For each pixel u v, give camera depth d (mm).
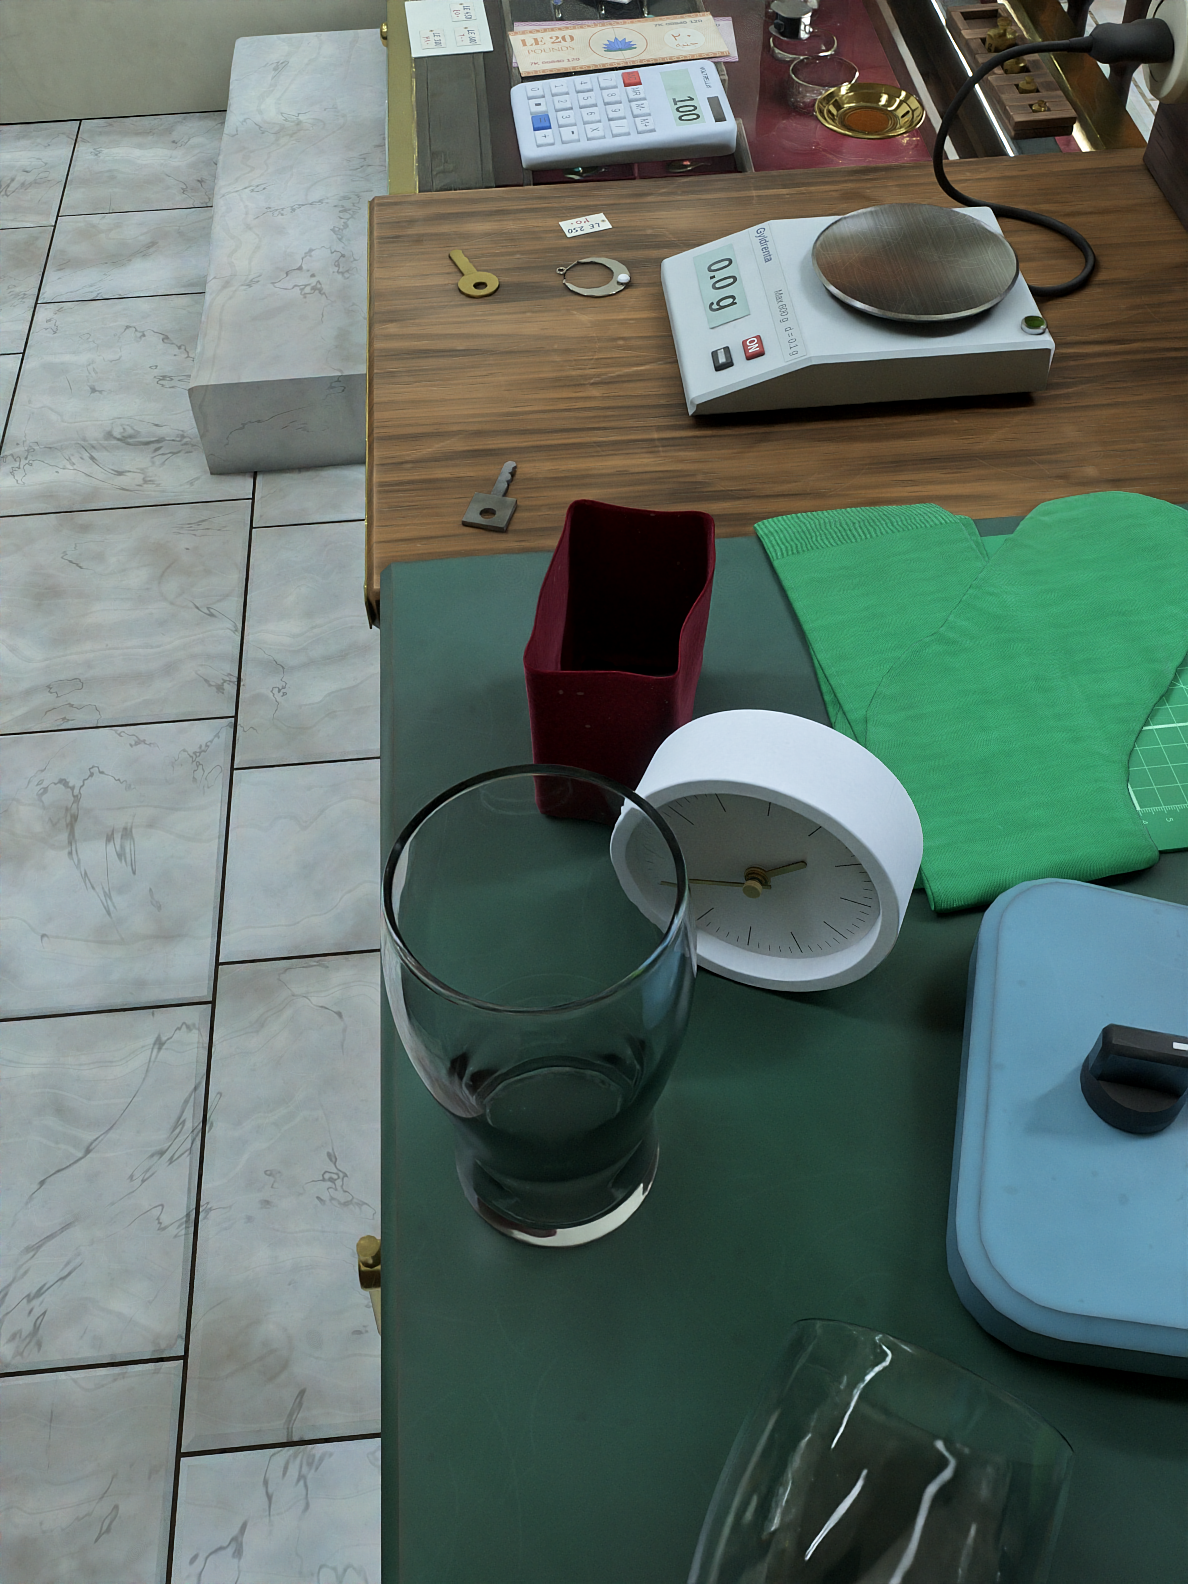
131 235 2634
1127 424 828
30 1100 1594
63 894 1760
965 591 651
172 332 2452
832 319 826
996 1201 453
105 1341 1435
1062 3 2101
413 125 1061
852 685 621
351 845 1798
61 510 2188
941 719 604
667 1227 484
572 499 796
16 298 2519
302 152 2492
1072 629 639
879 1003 535
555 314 901
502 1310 468
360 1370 1414
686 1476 437
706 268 882
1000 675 617
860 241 854
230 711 1937
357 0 2768
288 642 2010
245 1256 1485
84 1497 1348
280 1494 1348
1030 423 830
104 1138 1566
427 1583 421
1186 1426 444
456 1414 449
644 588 606
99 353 2420
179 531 2151
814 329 820
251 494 2204
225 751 1893
